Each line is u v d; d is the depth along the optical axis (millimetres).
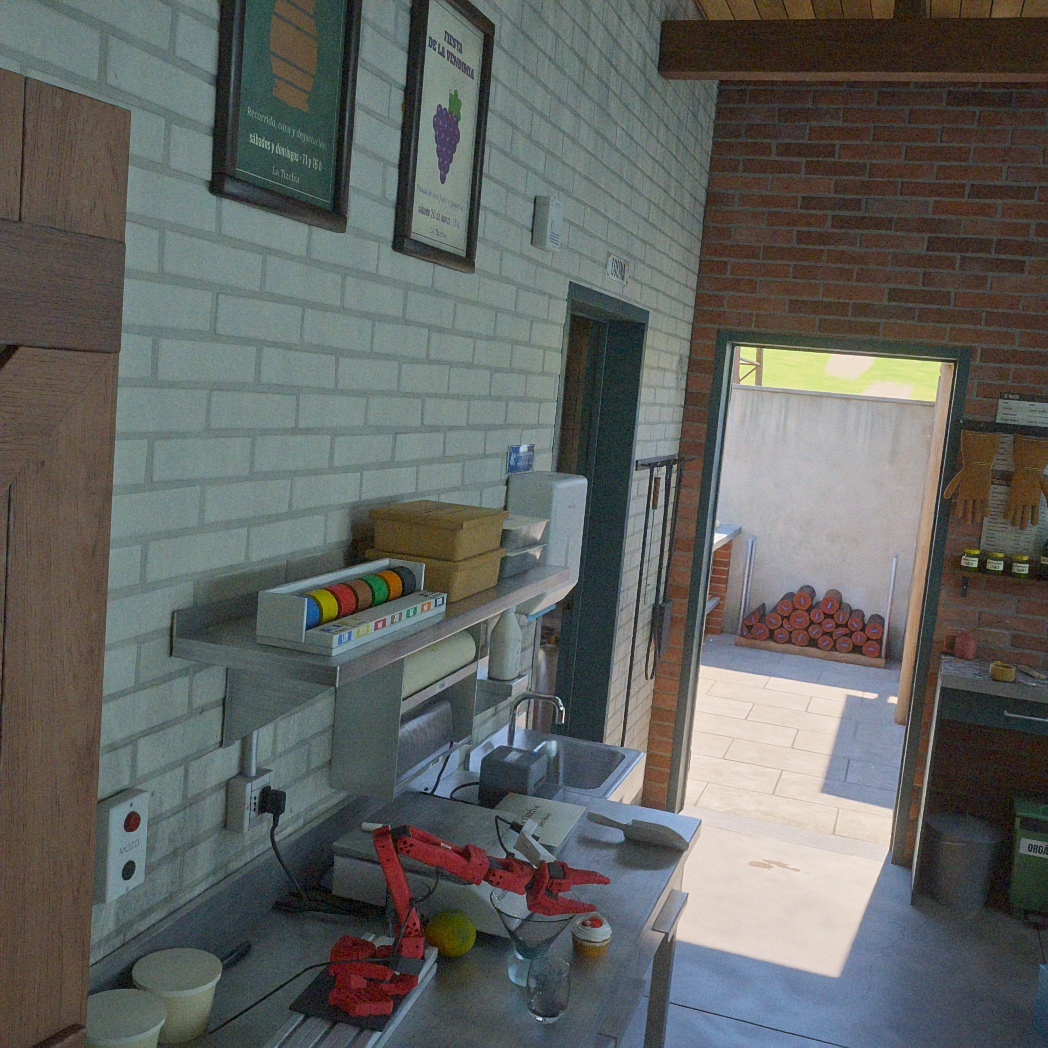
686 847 2366
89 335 1128
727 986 3658
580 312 3760
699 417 4880
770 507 8971
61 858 1210
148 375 1510
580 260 3251
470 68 2337
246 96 1620
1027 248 4427
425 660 2215
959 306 4521
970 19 3470
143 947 1621
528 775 2498
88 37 1333
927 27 3509
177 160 1509
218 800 1799
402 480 2302
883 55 3555
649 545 4592
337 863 1998
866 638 8523
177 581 1631
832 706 7212
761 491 8982
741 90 4714
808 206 4670
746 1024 3445
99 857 1511
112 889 1521
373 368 2120
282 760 1979
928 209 4530
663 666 5020
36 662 1146
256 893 1905
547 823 2314
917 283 4565
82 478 1167
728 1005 3544
